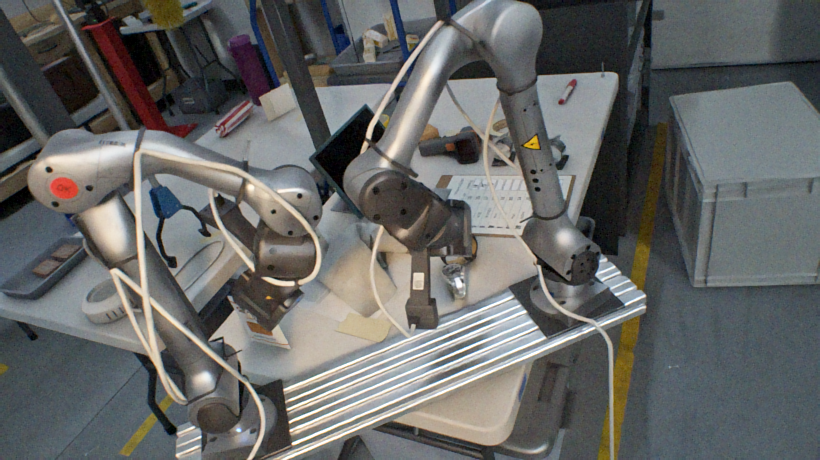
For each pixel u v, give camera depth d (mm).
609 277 905
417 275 787
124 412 2002
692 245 1851
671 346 1686
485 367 829
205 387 716
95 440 1928
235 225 781
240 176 598
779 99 1858
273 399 856
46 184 526
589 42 1700
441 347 872
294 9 3940
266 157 1683
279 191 603
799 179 1541
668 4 2922
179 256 1345
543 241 800
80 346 2373
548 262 813
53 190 530
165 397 2013
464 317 910
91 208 589
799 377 1513
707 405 1511
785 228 1646
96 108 2618
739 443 1411
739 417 1464
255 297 776
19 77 787
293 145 1707
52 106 830
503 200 1207
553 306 848
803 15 2712
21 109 763
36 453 1944
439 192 1282
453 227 755
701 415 1493
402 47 1848
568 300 842
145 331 1142
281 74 3902
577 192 1175
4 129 2324
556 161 1260
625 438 1491
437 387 820
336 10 3807
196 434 844
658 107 2833
